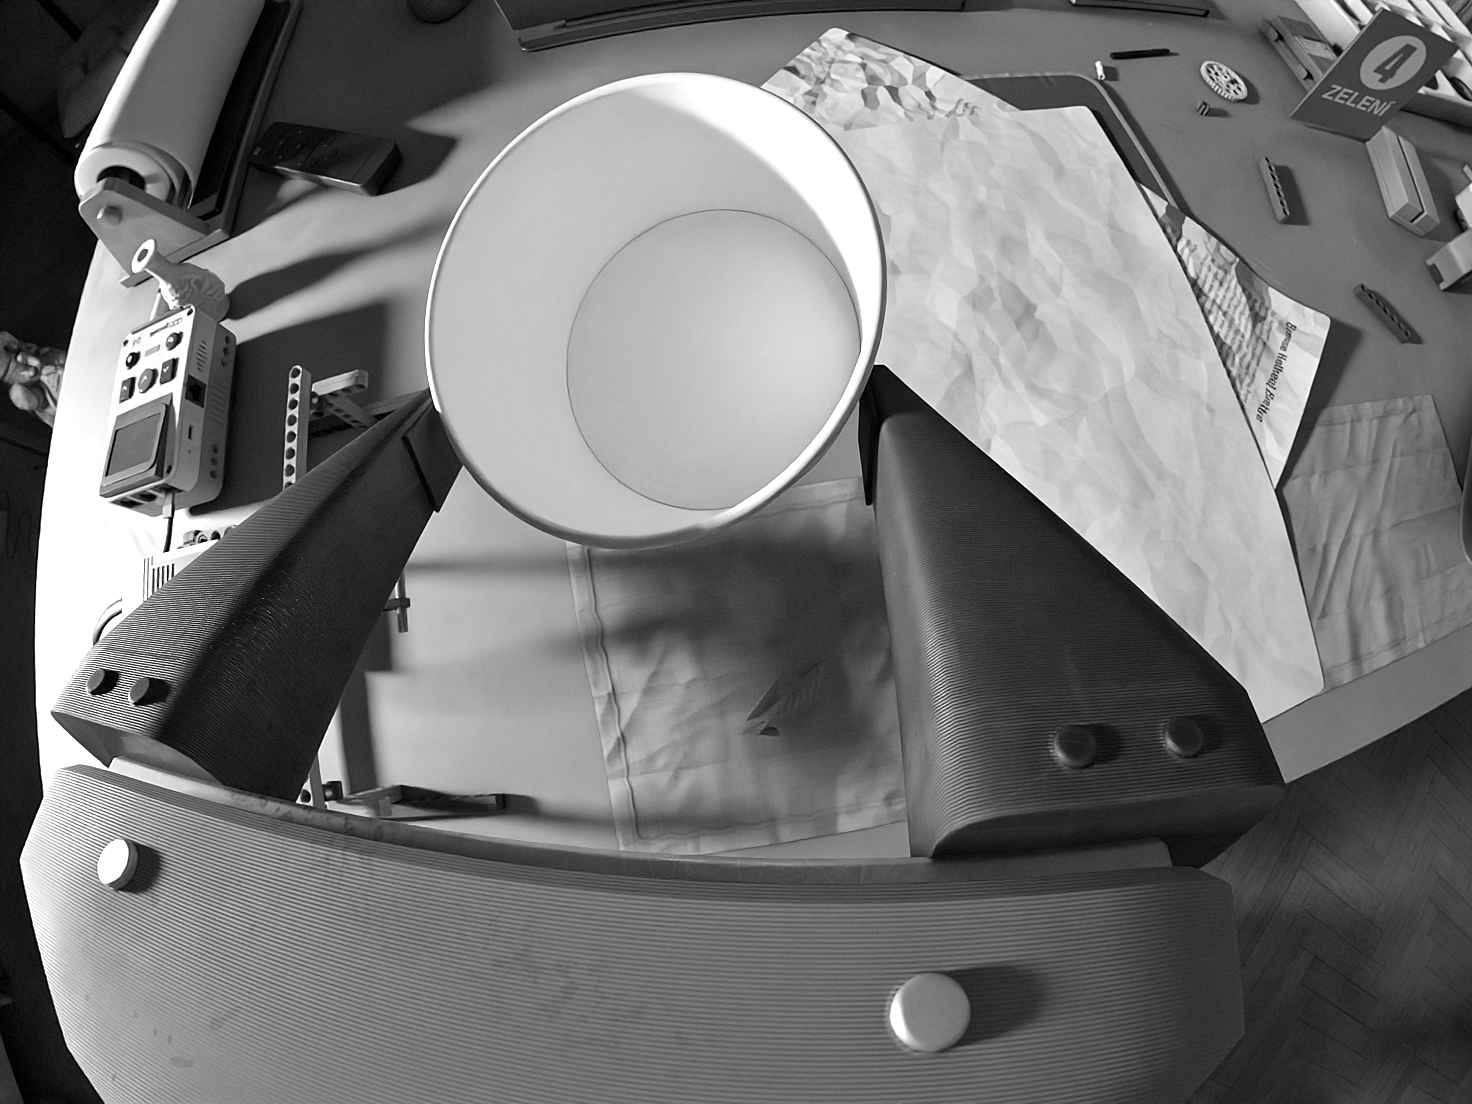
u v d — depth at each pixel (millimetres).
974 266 324
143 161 296
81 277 1303
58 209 1401
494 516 315
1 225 1453
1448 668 267
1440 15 375
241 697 72
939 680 65
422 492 120
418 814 280
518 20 351
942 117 347
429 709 298
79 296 1287
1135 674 60
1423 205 306
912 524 83
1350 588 282
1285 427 298
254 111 383
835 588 299
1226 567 288
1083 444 304
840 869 58
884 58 362
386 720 297
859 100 352
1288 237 329
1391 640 274
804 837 277
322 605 90
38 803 999
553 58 381
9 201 1482
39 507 1154
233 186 366
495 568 310
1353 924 826
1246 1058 794
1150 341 313
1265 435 301
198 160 338
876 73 358
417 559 313
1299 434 301
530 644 302
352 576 98
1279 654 278
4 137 1478
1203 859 62
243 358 347
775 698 289
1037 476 303
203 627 74
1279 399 304
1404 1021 750
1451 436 296
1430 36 216
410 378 334
